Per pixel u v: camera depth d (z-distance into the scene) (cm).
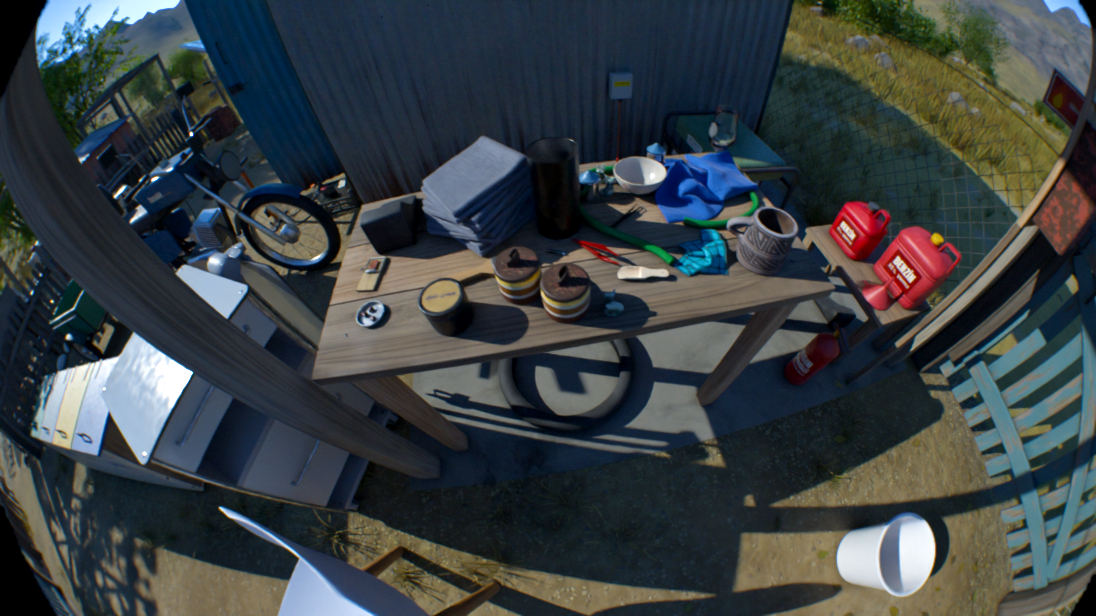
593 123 190.5
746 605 83.3
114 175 237.6
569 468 116.9
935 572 70.8
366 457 82.4
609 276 68.2
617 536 95.5
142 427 40.3
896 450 105.0
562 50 153.0
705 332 146.6
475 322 63.4
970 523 76.7
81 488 85.8
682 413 126.1
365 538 102.2
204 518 98.5
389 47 135.3
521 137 191.7
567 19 141.7
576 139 197.5
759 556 92.5
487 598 84.6
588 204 82.2
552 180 61.6
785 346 139.2
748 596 85.0
